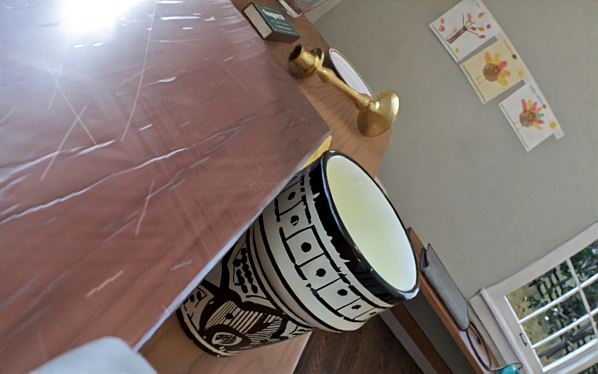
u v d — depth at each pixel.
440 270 2.072
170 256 0.078
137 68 0.101
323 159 0.193
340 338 1.967
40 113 0.069
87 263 0.062
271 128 0.143
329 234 0.172
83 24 0.092
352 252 0.168
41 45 0.077
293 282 0.179
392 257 0.228
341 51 2.040
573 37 1.649
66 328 0.053
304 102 0.183
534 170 1.915
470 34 1.818
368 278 0.170
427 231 2.188
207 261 0.085
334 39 2.031
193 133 0.106
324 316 0.182
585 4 1.571
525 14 1.701
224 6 0.174
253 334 0.208
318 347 1.796
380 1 1.905
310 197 0.181
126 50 0.101
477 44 1.822
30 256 0.054
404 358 2.355
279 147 0.140
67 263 0.059
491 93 1.872
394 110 0.669
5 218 0.054
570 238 1.943
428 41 1.898
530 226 2.002
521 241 2.041
